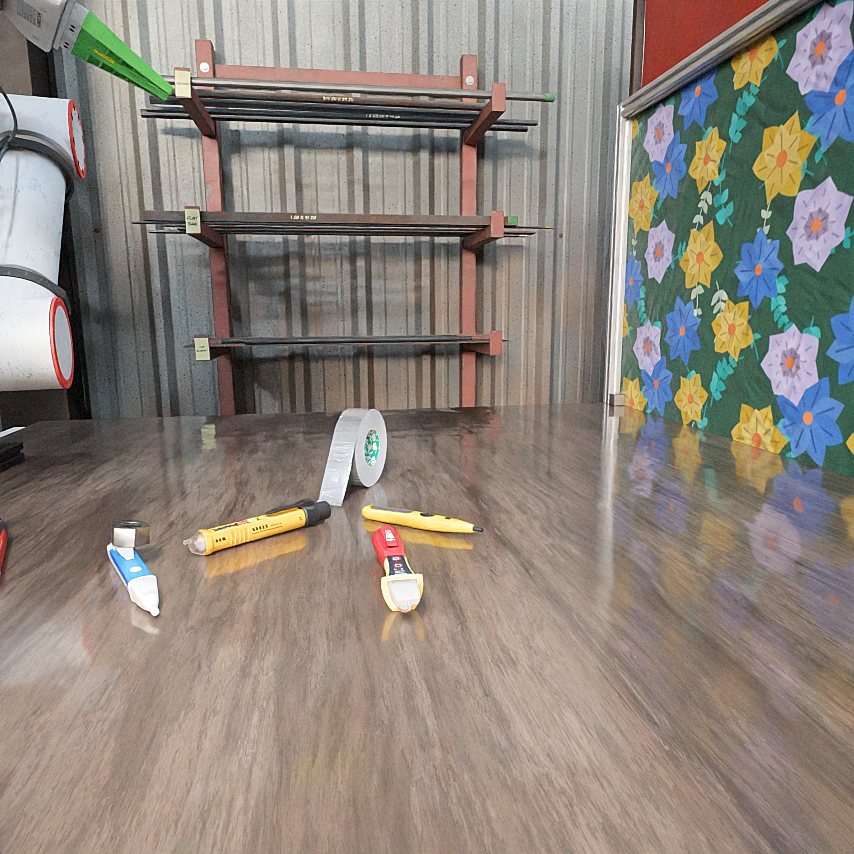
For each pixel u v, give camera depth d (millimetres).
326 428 1242
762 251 1018
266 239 2187
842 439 874
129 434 1197
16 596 520
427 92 1754
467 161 2147
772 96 983
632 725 354
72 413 2079
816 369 916
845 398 867
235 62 2073
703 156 1163
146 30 2012
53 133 959
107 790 309
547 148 2258
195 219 1704
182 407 2243
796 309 950
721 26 1371
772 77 981
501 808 296
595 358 2442
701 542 627
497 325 2371
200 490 821
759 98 1012
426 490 814
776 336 994
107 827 287
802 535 644
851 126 840
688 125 1206
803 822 286
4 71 1659
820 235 899
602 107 2285
